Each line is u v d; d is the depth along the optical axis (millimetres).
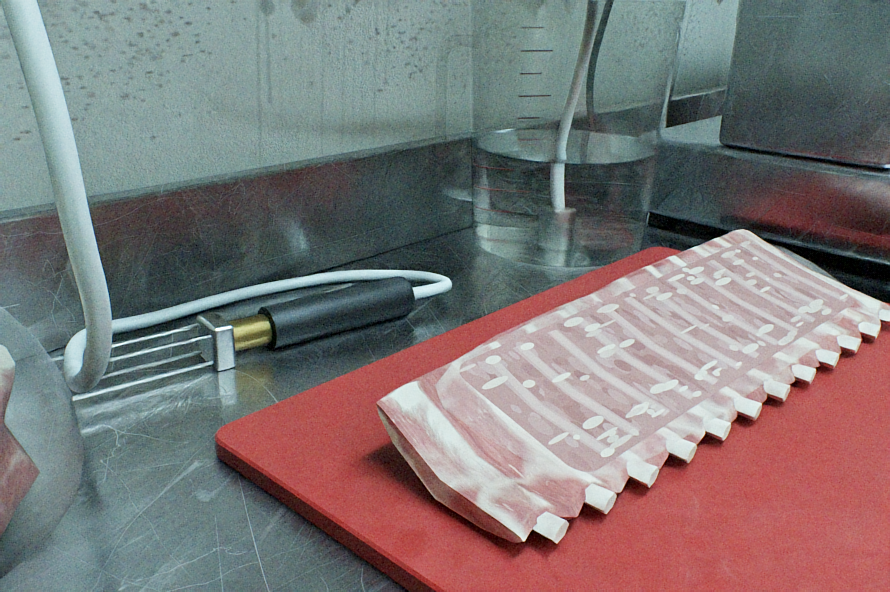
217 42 640
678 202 868
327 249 745
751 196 814
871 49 713
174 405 518
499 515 378
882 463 455
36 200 573
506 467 413
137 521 411
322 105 730
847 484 435
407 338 619
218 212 650
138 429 491
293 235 712
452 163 838
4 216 540
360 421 480
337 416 484
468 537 385
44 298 569
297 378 555
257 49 668
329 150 750
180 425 496
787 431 483
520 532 368
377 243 789
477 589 353
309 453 447
